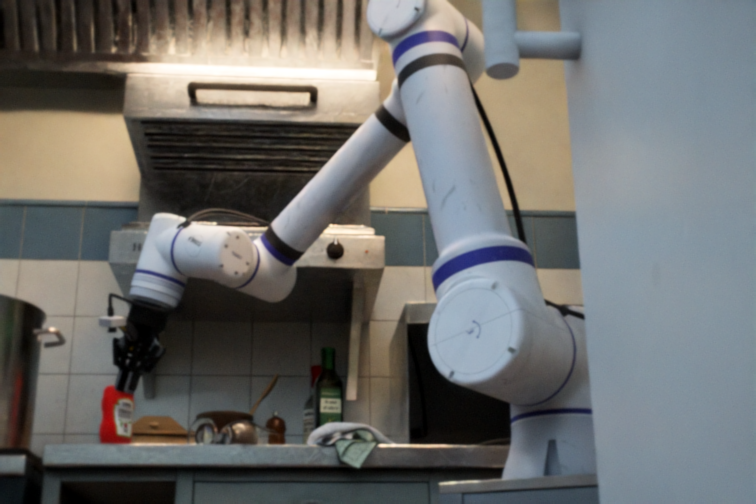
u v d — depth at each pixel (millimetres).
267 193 2744
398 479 1887
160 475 1856
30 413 2059
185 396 2619
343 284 2415
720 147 449
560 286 2797
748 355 418
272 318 2665
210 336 2676
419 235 2815
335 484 1874
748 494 416
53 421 2572
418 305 2298
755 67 417
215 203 2723
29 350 2067
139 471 1855
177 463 1840
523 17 3078
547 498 1457
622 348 575
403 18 1750
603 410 607
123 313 2678
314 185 1999
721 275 446
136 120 2460
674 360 498
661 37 523
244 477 1866
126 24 2784
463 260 1543
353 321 2468
